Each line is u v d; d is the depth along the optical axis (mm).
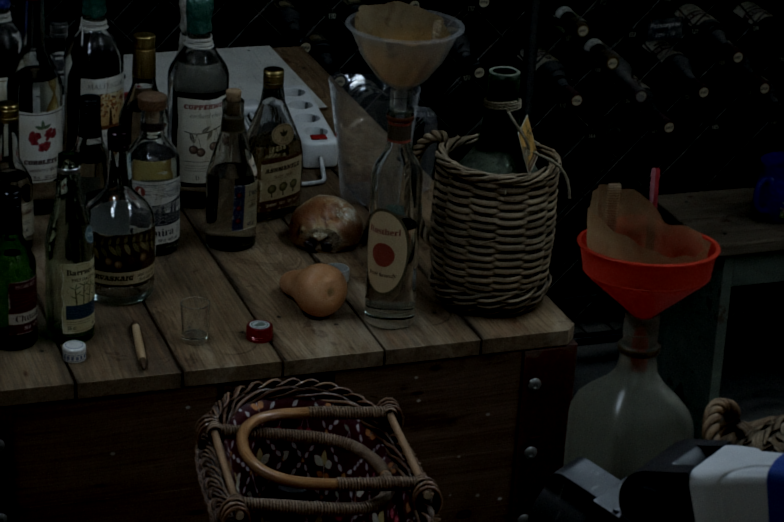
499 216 2633
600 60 4178
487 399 2686
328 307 2658
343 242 2867
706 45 4324
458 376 2658
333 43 4282
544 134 4526
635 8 4476
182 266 2811
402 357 2617
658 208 4239
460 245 2669
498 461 2730
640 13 4484
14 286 2518
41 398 2477
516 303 2700
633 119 4359
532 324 2693
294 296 2674
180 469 2581
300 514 1912
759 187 4100
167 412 2543
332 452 1956
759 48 4399
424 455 2689
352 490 1760
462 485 2727
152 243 2681
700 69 4552
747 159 4436
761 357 4647
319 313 2662
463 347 2641
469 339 2643
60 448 2515
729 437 1852
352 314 2696
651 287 1854
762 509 1497
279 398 1962
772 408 4419
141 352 2543
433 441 2685
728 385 4511
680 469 1527
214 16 4175
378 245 2616
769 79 4616
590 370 4550
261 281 2778
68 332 2568
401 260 2620
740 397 4461
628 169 4629
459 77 4144
